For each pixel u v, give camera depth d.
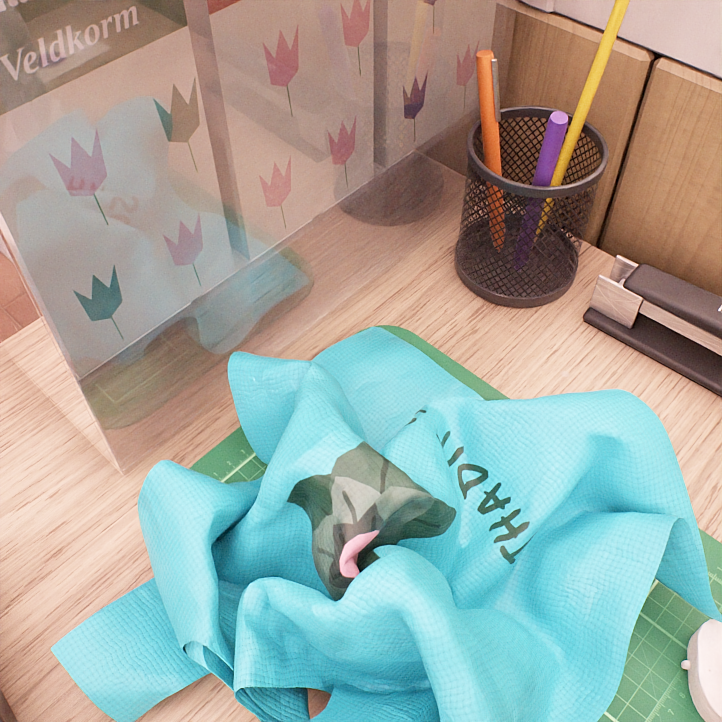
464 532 0.360
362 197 0.566
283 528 0.335
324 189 0.432
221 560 0.355
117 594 0.375
